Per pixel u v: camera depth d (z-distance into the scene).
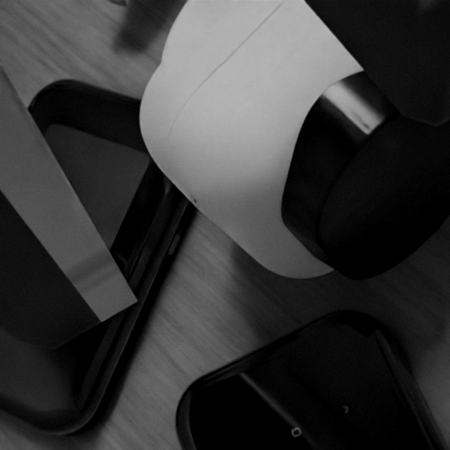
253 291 0.276
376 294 0.264
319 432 0.243
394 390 0.240
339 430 0.242
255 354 0.256
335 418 0.243
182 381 0.276
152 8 0.317
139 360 0.282
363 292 0.265
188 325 0.280
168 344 0.281
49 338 0.065
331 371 0.247
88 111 0.295
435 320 0.257
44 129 0.299
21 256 0.053
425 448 0.234
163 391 0.277
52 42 0.327
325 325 0.251
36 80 0.325
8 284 0.055
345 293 0.267
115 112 0.292
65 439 0.283
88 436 0.281
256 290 0.276
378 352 0.244
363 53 0.072
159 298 0.286
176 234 0.285
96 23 0.323
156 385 0.278
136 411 0.278
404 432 0.236
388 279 0.264
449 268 0.259
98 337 0.272
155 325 0.284
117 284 0.064
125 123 0.289
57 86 0.302
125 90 0.311
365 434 0.239
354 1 0.068
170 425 0.273
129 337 0.279
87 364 0.271
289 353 0.252
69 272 0.058
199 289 0.282
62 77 0.321
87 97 0.297
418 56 0.063
